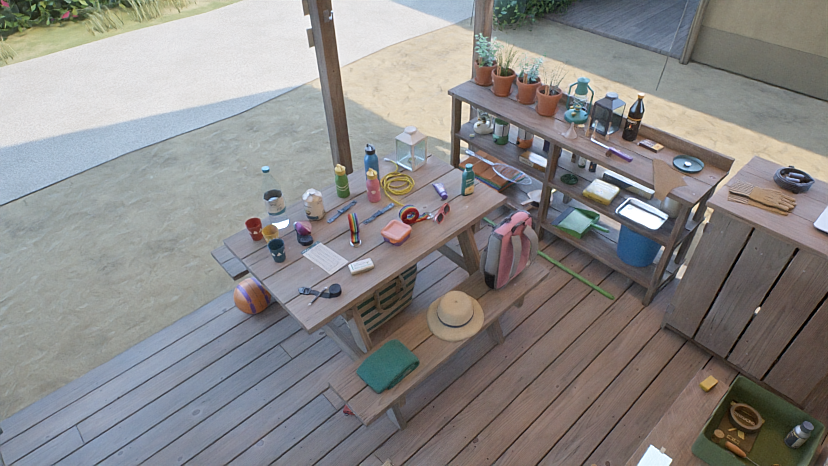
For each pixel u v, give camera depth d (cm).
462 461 238.1
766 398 169.1
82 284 328.1
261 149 438.9
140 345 291.4
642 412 253.5
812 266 211.3
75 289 325.0
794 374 240.2
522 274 262.6
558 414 253.9
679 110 468.3
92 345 292.8
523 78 316.2
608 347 282.0
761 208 223.5
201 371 277.7
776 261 221.4
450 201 260.2
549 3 628.8
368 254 233.5
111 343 293.6
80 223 372.5
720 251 238.7
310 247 237.9
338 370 275.8
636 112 274.9
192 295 318.7
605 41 586.4
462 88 339.2
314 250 236.3
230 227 365.2
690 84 504.4
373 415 207.8
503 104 321.9
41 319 307.8
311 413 257.9
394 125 462.8
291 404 261.8
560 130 297.6
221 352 286.4
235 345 289.6
